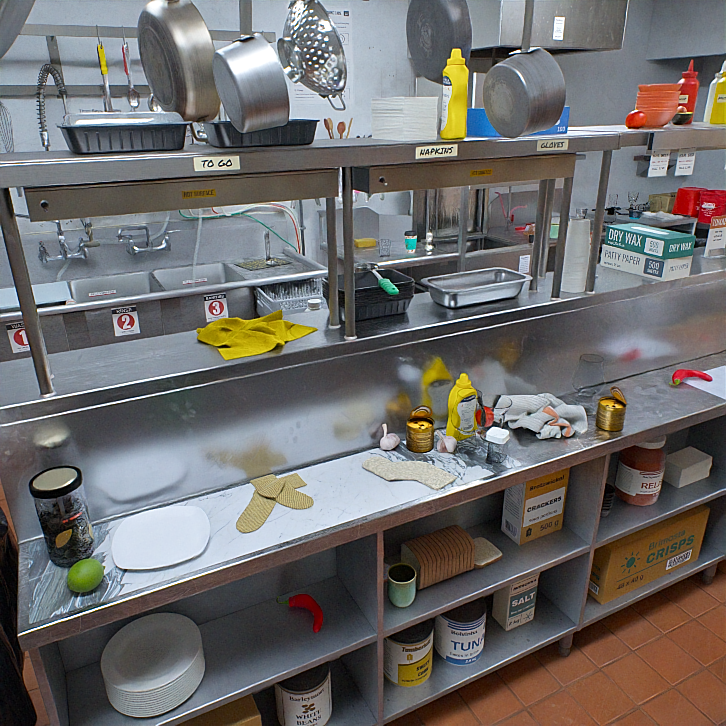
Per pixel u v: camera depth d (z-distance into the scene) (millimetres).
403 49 4129
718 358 2284
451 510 1961
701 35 4638
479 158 1585
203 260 3940
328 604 1725
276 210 4115
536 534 1962
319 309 2010
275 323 1638
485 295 1827
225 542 1362
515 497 1906
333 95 1632
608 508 2044
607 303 1971
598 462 1840
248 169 1209
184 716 1422
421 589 1772
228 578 1304
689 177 5707
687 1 4684
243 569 1313
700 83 5450
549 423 1768
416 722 1944
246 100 1015
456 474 1597
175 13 1433
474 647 1909
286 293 3406
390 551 1900
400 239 4433
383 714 1778
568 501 1992
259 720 1579
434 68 1774
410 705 1803
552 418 1764
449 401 1719
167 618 1562
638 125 1782
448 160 1544
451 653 1917
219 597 1665
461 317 1740
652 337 2132
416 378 1722
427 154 1374
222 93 1087
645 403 1955
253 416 1529
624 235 2149
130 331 3217
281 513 1456
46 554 1335
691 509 2252
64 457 1352
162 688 1381
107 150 1167
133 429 1401
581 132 1658
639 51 5028
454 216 4527
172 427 1442
